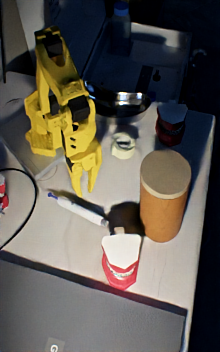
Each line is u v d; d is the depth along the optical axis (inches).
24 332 29.57
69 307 30.66
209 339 60.38
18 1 45.91
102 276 32.94
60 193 37.74
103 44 62.02
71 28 59.52
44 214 36.40
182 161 32.64
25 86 46.47
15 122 42.30
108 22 62.47
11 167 39.55
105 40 62.83
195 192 37.79
